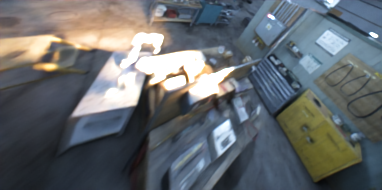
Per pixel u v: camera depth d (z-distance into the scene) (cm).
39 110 157.7
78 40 226.8
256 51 377.8
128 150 158.2
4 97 158.2
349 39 236.9
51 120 155.1
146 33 300.8
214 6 407.8
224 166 131.6
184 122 140.7
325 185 233.9
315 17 280.4
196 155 109.2
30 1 250.3
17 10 230.6
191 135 136.8
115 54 173.6
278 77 275.8
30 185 129.9
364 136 206.7
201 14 397.9
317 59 266.4
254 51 383.0
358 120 217.4
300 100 248.6
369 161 210.4
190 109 114.8
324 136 219.3
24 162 135.7
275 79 279.9
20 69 177.4
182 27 380.0
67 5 272.0
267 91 289.1
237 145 148.9
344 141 203.7
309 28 285.5
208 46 365.3
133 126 173.4
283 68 294.4
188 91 116.9
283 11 329.3
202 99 118.1
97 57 217.6
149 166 111.6
